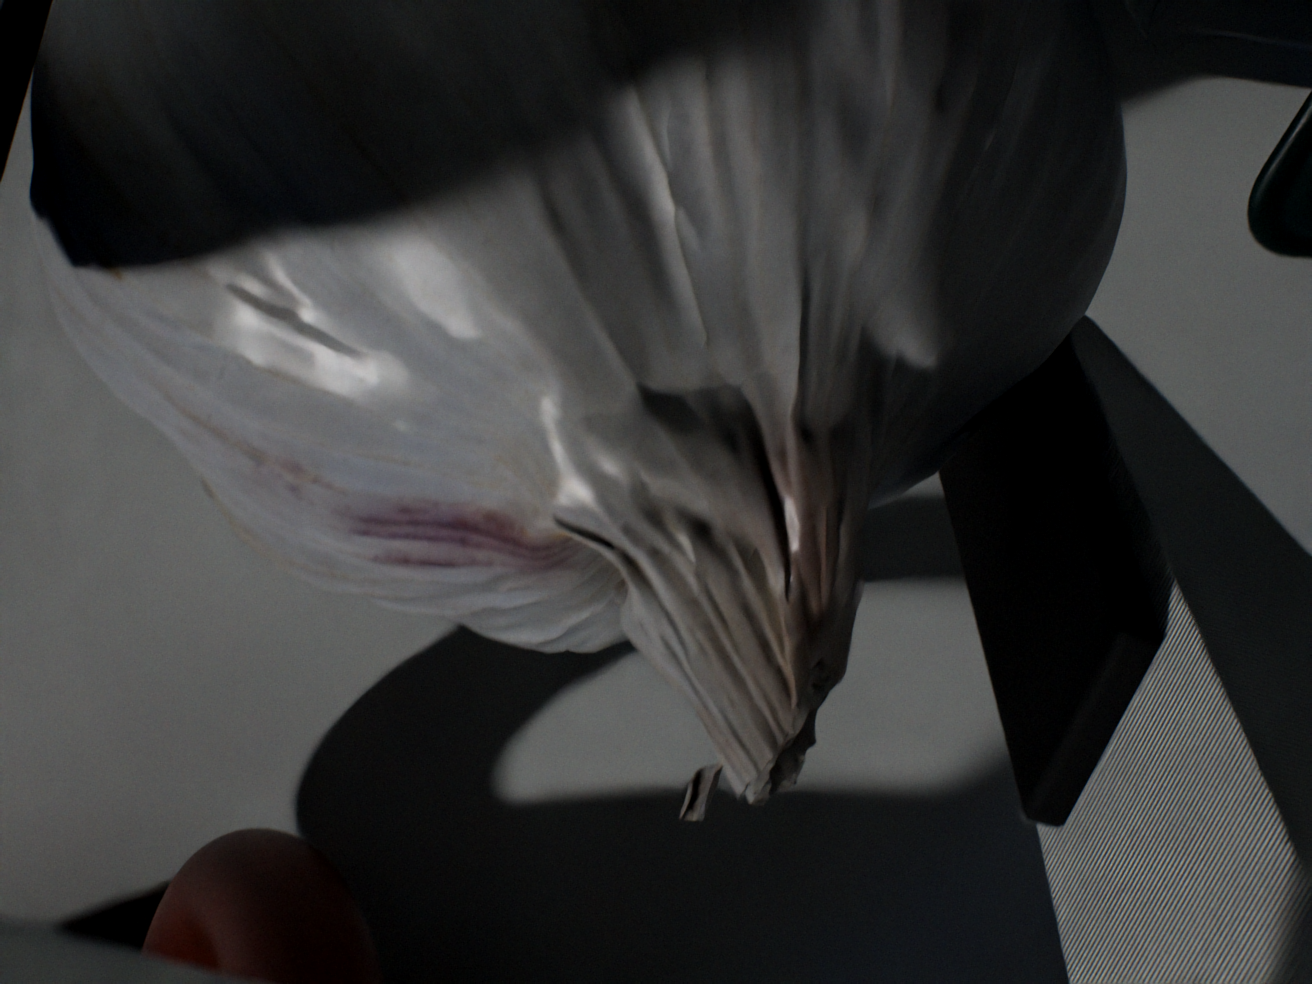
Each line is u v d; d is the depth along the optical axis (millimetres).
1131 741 126
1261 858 110
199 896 181
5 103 129
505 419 123
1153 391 147
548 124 118
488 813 210
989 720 215
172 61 124
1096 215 134
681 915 224
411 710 200
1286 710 118
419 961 221
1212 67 148
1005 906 234
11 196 161
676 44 118
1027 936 238
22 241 163
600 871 218
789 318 122
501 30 118
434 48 118
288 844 181
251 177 122
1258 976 108
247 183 122
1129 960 119
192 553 184
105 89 126
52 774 196
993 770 220
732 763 128
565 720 204
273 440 128
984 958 238
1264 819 111
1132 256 184
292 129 120
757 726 127
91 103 126
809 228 121
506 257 119
